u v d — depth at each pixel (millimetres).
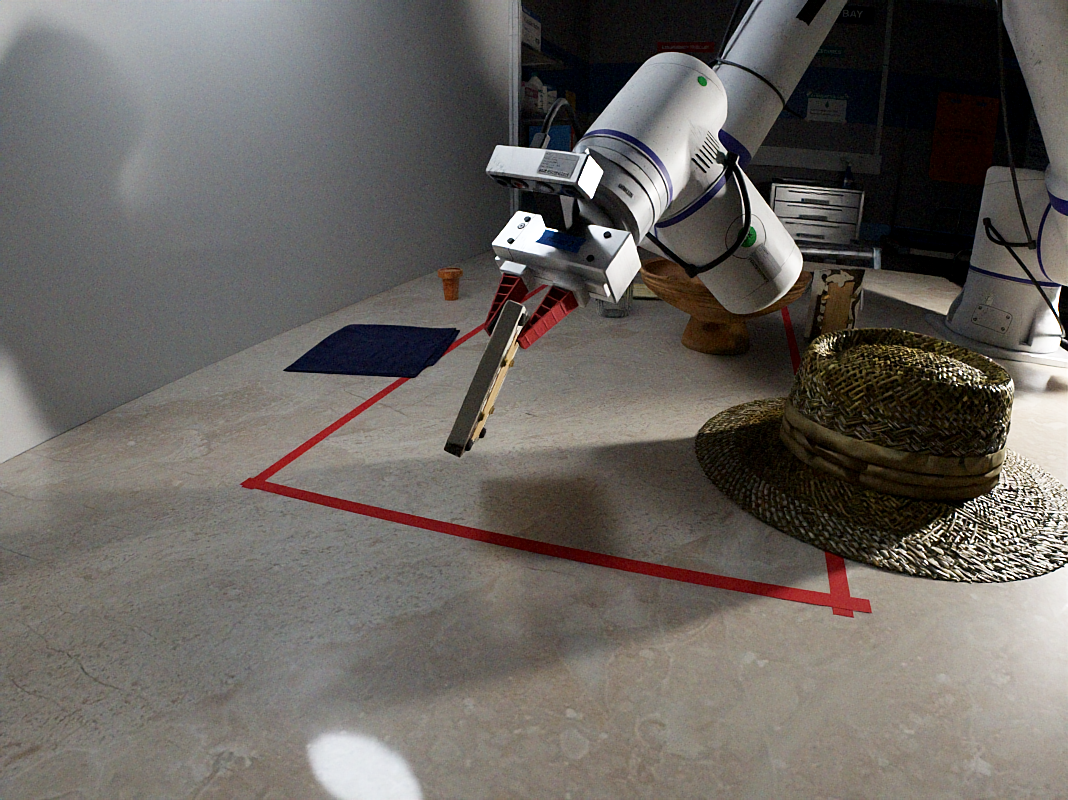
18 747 243
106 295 621
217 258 778
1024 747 247
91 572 379
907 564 390
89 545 407
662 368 773
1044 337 815
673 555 413
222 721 277
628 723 285
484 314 1026
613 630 347
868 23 3814
